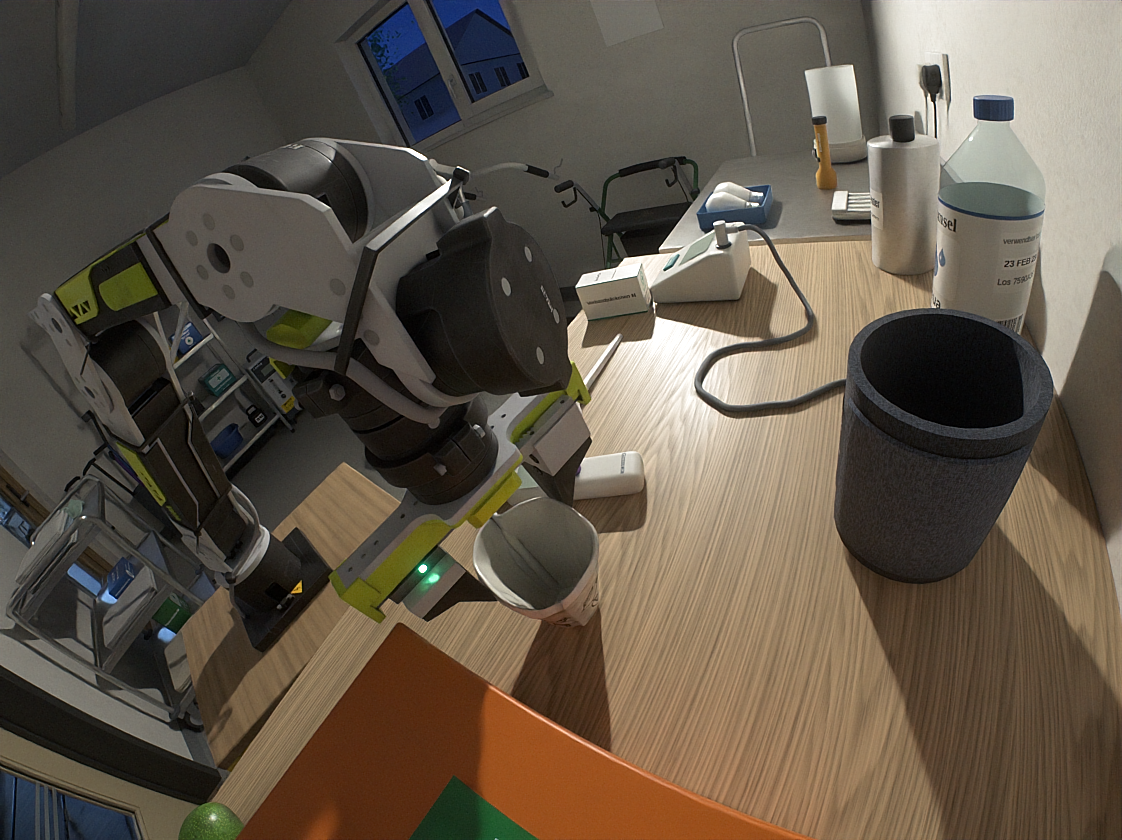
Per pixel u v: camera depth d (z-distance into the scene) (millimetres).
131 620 1104
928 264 455
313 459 2635
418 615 222
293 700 327
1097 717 118
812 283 536
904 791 151
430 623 354
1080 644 149
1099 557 172
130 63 1519
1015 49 237
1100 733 112
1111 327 183
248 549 431
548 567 330
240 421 3101
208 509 378
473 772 148
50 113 1324
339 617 445
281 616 454
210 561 418
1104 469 189
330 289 127
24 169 1498
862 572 256
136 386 245
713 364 484
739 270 553
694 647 267
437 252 162
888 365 249
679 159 1821
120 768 802
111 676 979
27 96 1070
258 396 3217
